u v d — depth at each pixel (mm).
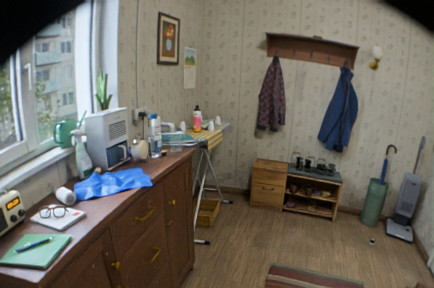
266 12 1678
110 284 986
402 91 1882
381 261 2235
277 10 1643
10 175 809
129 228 1032
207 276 1975
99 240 854
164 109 1840
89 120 1012
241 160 2806
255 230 2471
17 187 831
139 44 1215
